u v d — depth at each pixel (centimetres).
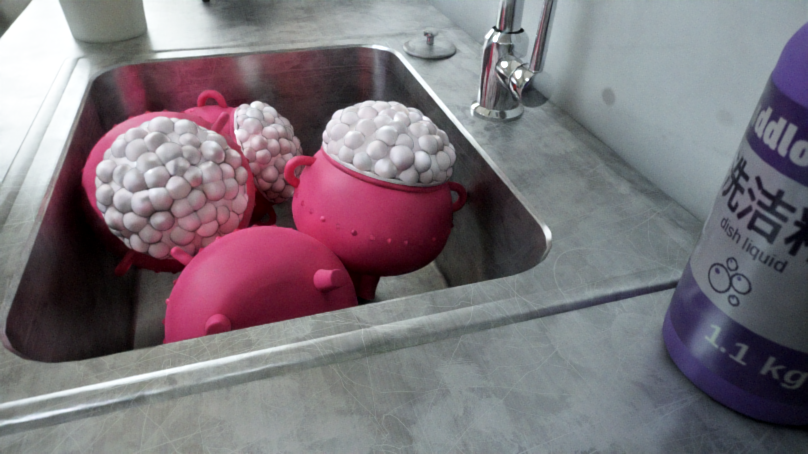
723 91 37.9
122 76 64.3
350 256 45.5
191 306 37.9
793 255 22.5
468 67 65.5
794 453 26.3
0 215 39.3
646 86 45.0
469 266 54.1
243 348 30.3
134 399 27.4
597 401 28.3
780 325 24.1
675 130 42.7
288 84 71.2
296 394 28.2
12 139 49.0
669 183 44.2
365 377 29.2
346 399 28.1
